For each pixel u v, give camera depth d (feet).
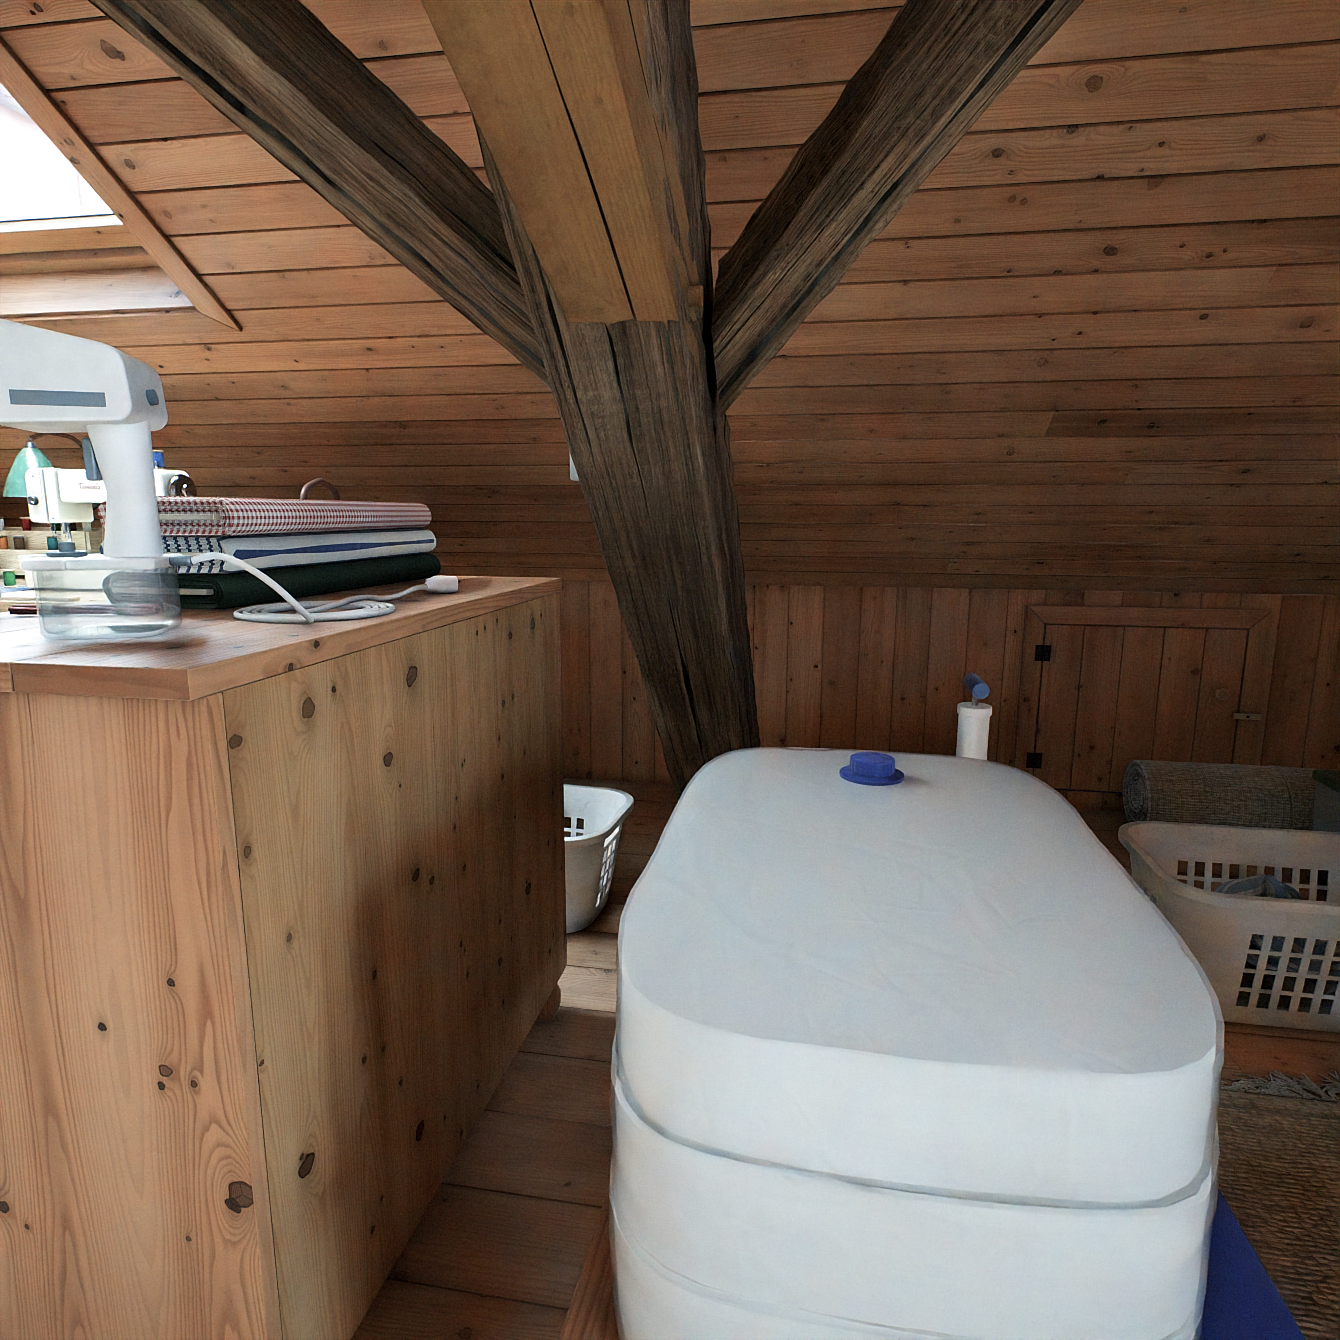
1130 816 8.500
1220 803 7.828
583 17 2.058
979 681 4.015
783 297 3.530
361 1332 3.219
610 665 9.584
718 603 4.667
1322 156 4.253
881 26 3.896
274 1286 2.453
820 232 3.285
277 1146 2.444
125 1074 2.349
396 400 6.795
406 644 3.095
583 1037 5.028
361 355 6.337
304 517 3.542
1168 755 8.648
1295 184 4.401
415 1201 3.324
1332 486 6.644
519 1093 4.542
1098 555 7.915
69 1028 2.356
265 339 6.278
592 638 9.567
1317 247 4.726
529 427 6.950
